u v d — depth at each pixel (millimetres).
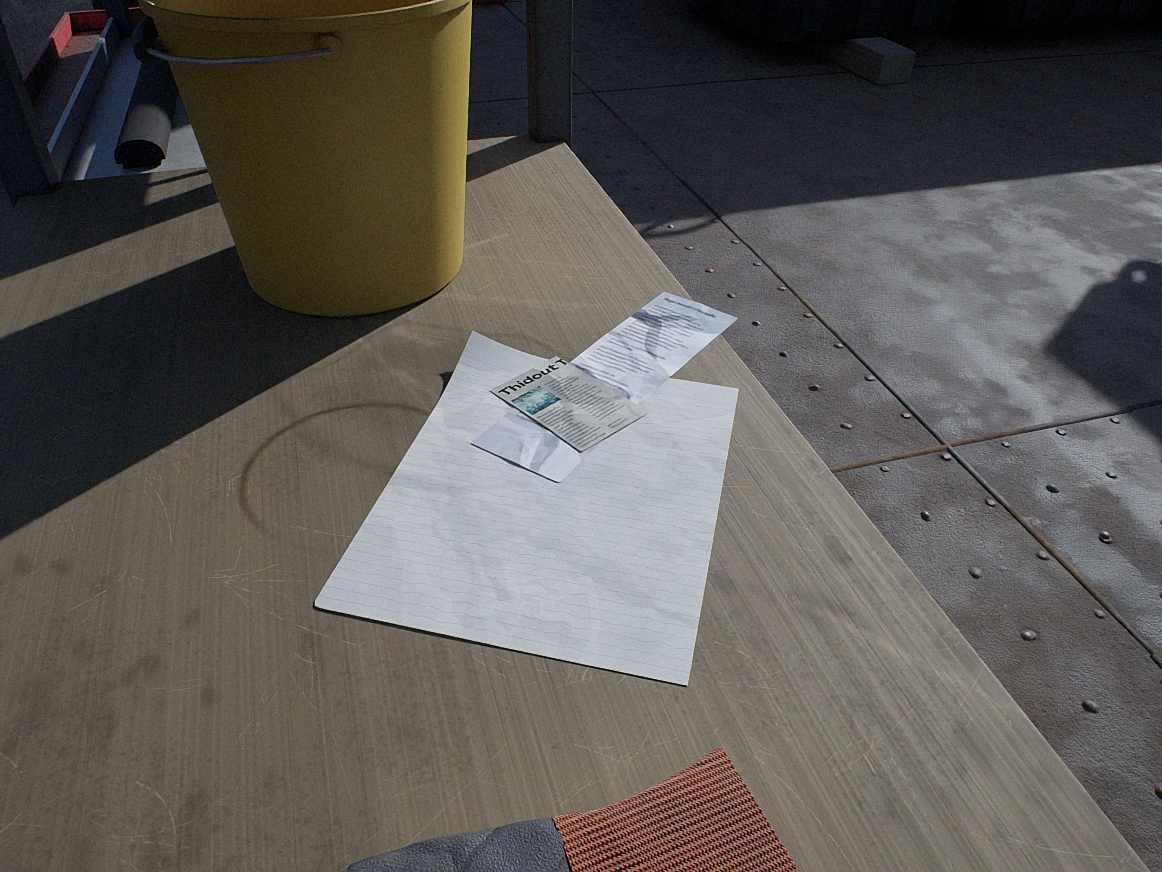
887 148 1693
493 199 944
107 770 418
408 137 662
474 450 609
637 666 469
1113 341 1150
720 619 496
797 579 520
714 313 760
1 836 391
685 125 1778
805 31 2008
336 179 657
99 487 577
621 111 1842
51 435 619
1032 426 1001
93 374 679
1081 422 1011
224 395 659
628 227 893
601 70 2072
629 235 879
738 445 619
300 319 746
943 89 1996
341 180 659
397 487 578
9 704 446
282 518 556
